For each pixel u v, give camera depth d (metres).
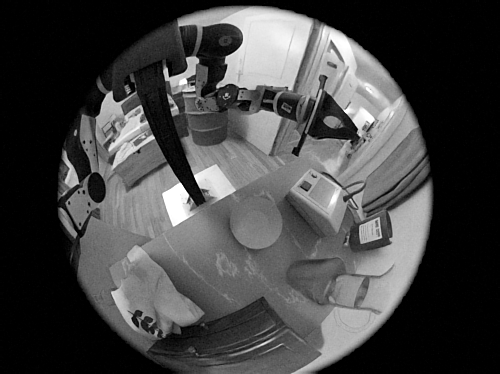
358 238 0.179
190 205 0.577
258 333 0.058
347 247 0.204
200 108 0.267
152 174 1.180
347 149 2.522
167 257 0.158
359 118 3.037
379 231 0.111
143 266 0.120
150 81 0.069
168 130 0.194
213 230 0.199
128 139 0.856
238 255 0.184
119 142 0.745
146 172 1.118
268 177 0.271
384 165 0.260
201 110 0.274
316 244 0.206
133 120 0.983
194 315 0.072
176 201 0.598
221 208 0.221
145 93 0.083
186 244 0.178
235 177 1.299
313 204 0.190
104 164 1.021
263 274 0.171
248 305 0.136
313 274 0.172
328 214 0.171
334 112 0.095
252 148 1.580
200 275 0.156
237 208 0.209
